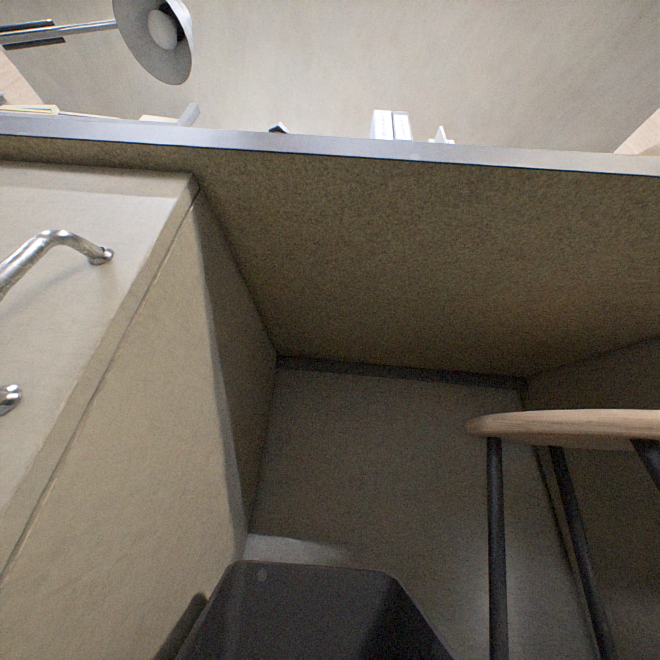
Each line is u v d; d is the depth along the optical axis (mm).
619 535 524
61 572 157
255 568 344
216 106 1727
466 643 559
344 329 595
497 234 304
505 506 680
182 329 268
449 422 781
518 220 284
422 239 322
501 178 243
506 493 694
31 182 253
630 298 392
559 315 455
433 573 614
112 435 188
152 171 265
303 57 1467
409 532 651
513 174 239
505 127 1685
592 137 1691
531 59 1390
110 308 184
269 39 1413
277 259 385
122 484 202
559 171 233
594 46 1327
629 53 1338
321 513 668
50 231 167
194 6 1328
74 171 263
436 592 598
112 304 186
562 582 609
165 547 271
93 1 1345
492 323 504
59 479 151
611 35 1288
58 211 233
